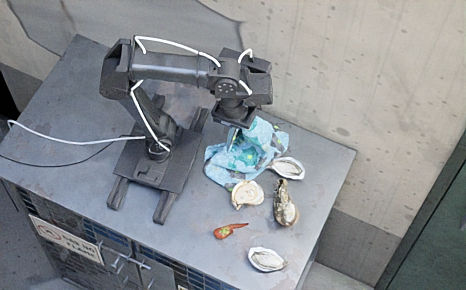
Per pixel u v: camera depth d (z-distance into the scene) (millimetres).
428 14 1573
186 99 2198
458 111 1790
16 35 2494
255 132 2005
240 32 1921
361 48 1760
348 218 2503
